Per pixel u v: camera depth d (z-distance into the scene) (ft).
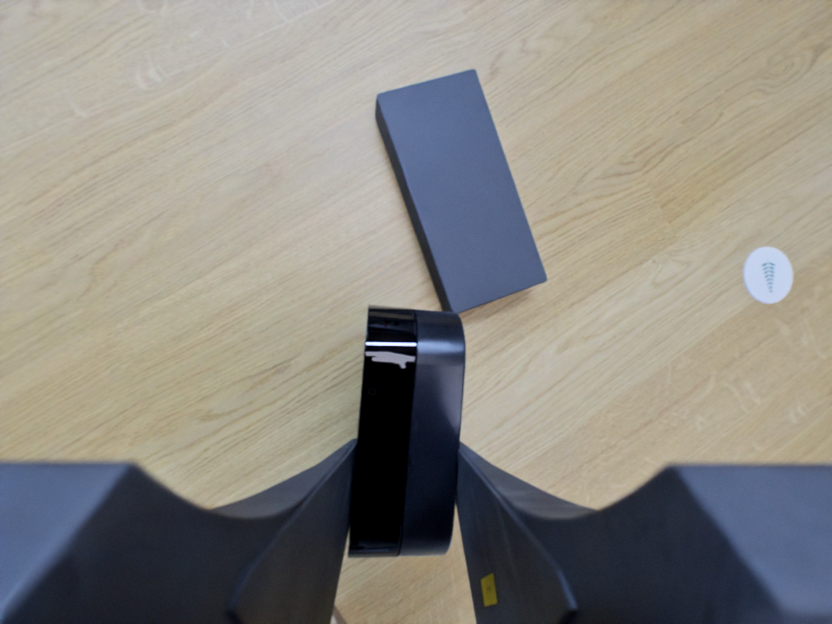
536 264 0.662
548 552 0.171
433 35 0.720
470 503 0.328
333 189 0.686
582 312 0.751
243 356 0.656
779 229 0.824
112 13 0.639
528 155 0.742
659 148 0.785
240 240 0.660
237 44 0.667
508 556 0.221
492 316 0.724
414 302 0.702
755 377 0.806
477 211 0.648
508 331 0.728
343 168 0.689
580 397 0.746
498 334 0.724
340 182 0.688
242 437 0.653
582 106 0.762
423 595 0.692
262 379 0.660
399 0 0.712
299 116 0.680
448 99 0.646
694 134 0.798
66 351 0.617
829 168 0.847
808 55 0.846
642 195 0.777
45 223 0.616
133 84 0.641
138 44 0.644
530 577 0.186
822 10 0.855
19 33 0.617
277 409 0.662
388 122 0.630
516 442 0.725
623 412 0.759
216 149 0.658
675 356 0.779
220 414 0.649
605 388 0.754
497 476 0.286
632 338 0.766
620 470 0.755
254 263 0.663
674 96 0.793
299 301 0.672
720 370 0.794
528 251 0.660
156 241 0.640
